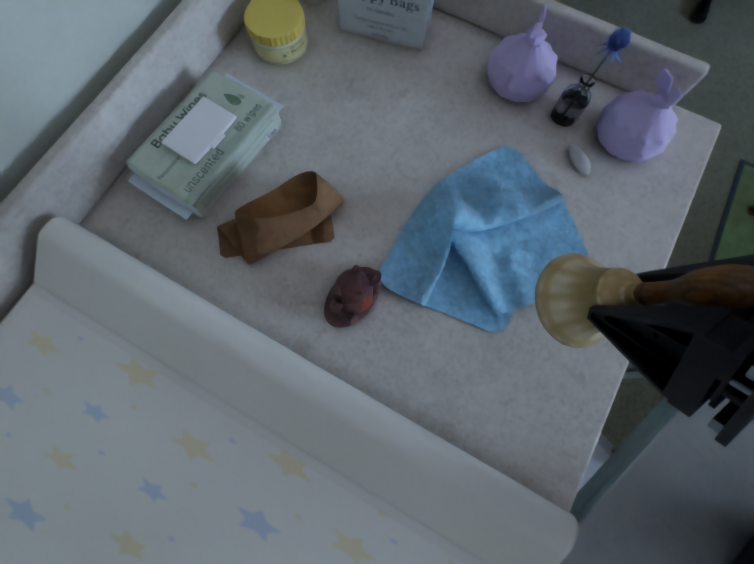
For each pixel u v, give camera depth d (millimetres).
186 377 450
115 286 441
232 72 586
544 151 552
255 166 545
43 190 455
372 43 600
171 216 526
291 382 411
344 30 600
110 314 456
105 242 458
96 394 446
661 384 270
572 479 444
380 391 468
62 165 460
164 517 414
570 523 379
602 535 455
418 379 472
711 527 457
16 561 404
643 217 526
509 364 476
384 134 558
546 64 517
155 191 510
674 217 526
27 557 405
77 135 462
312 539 408
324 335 485
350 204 530
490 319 488
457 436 455
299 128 561
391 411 410
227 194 534
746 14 1752
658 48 512
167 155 500
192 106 519
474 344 483
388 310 493
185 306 431
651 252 513
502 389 469
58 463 427
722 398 255
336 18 612
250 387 426
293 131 559
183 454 429
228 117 506
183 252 513
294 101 572
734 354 214
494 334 486
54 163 453
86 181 498
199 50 554
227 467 426
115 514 414
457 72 586
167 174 493
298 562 403
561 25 541
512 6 552
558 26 544
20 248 465
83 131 464
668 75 458
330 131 559
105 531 410
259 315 492
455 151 551
